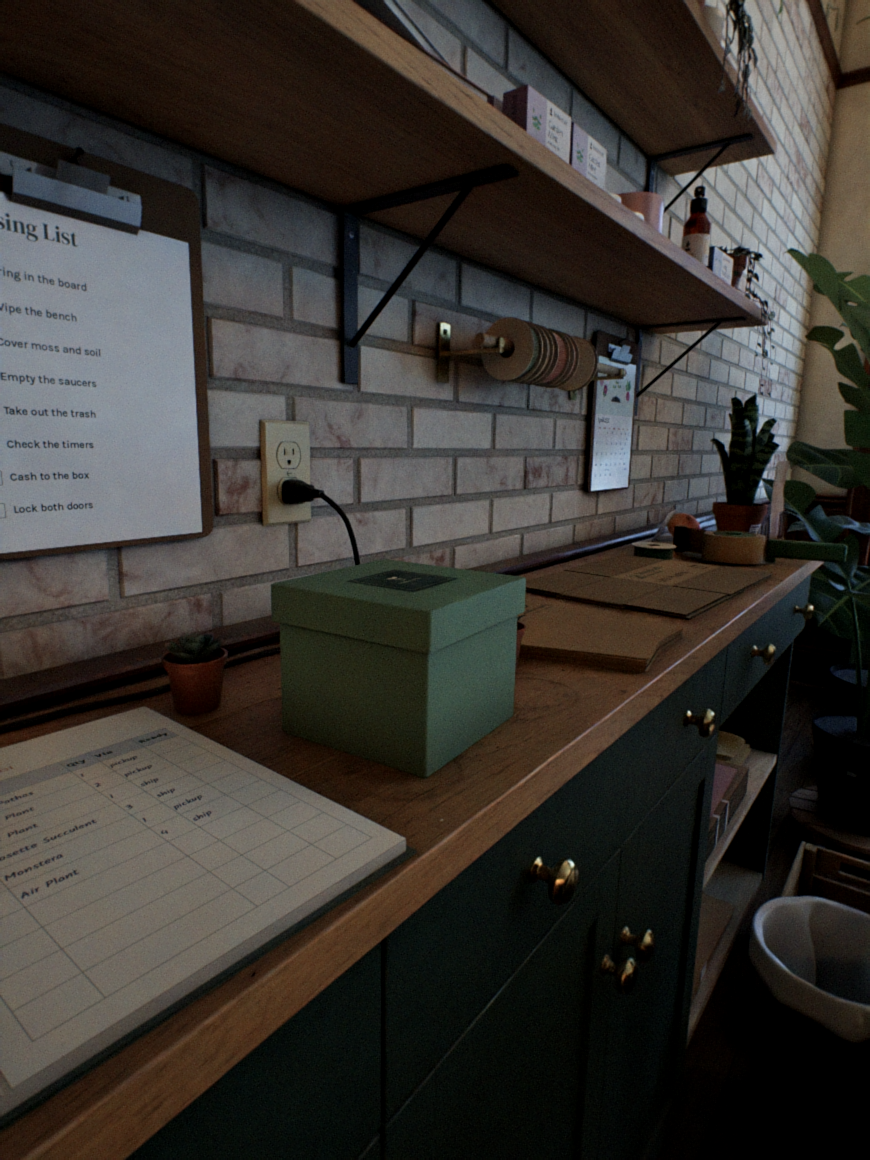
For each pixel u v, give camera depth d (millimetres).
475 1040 482
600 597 955
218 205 655
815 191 2837
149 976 266
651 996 893
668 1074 1034
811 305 3070
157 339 610
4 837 357
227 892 316
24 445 534
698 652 756
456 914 438
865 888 1772
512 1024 530
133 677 615
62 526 565
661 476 1764
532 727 529
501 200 744
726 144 1359
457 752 477
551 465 1271
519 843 499
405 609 428
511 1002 523
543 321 1181
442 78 528
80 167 526
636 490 1638
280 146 617
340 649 469
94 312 564
